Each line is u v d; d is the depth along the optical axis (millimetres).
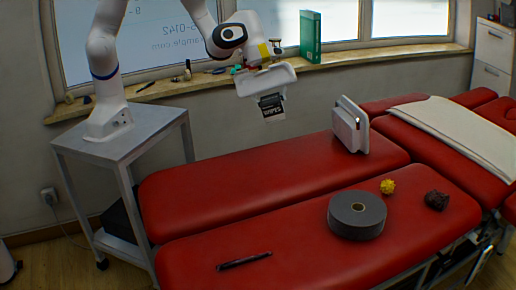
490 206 955
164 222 946
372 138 1310
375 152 1217
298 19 1981
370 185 1051
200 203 1011
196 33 1790
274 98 1087
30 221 1657
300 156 1212
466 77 2575
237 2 1794
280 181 1092
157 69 1781
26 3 1172
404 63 2212
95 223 1829
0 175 1467
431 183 1037
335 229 867
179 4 1679
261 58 1072
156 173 1164
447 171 1113
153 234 936
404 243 828
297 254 820
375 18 2186
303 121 2096
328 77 2020
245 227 917
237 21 1053
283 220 932
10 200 1550
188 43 1799
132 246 1435
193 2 1062
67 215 1746
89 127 1188
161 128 1263
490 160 1085
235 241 870
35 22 1273
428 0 2290
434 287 1389
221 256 827
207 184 1092
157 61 1777
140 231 1235
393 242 833
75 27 1509
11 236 1622
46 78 1458
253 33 1061
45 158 1556
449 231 862
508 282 1288
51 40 1459
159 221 950
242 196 1035
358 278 759
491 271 1390
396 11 2225
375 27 2220
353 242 843
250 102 1893
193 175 1140
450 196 971
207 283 754
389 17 2226
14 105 1366
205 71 1854
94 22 1106
